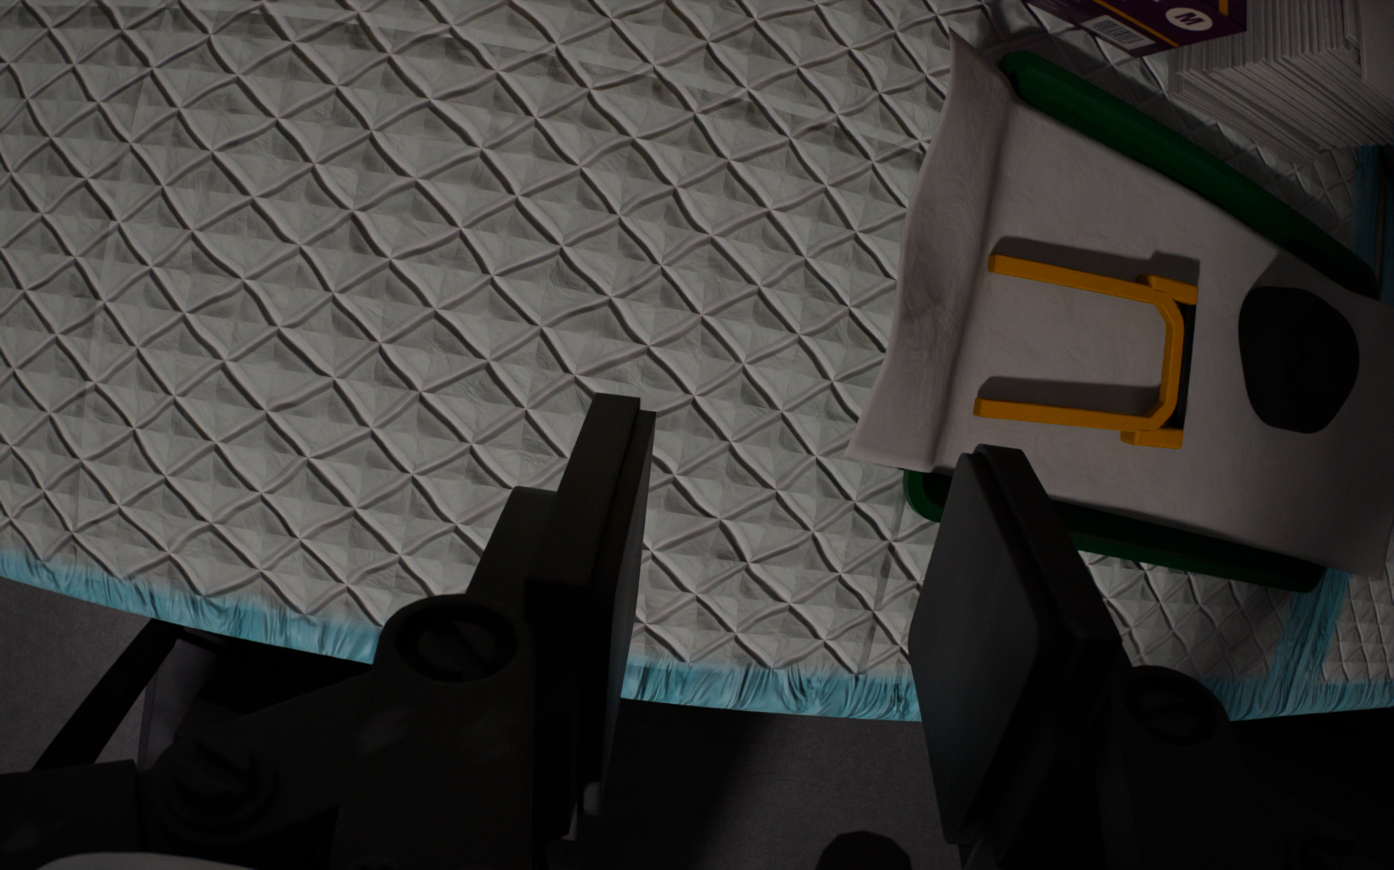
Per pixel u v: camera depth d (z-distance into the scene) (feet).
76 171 0.776
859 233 1.037
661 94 0.949
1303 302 1.151
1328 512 1.306
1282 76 0.959
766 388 1.035
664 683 1.055
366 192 0.882
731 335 1.015
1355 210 1.297
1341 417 1.298
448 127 0.894
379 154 0.878
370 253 0.894
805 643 1.101
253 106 0.828
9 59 0.717
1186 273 1.172
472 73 0.890
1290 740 4.456
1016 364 1.108
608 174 0.949
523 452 0.972
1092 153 1.097
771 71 0.977
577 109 0.928
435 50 0.874
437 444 0.946
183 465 0.868
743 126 0.980
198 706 2.910
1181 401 1.173
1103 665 0.236
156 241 0.822
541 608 0.233
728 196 0.988
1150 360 1.173
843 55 0.997
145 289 0.826
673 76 0.949
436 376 0.934
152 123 0.796
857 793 4.680
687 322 0.999
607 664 0.246
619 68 0.932
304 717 0.204
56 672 3.414
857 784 4.669
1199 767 0.196
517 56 0.900
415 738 0.183
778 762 4.509
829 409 1.060
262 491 0.899
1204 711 0.222
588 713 0.254
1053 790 0.230
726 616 1.066
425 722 0.188
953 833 0.278
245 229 0.850
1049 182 1.084
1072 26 1.074
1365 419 1.277
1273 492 1.295
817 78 0.993
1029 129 1.063
